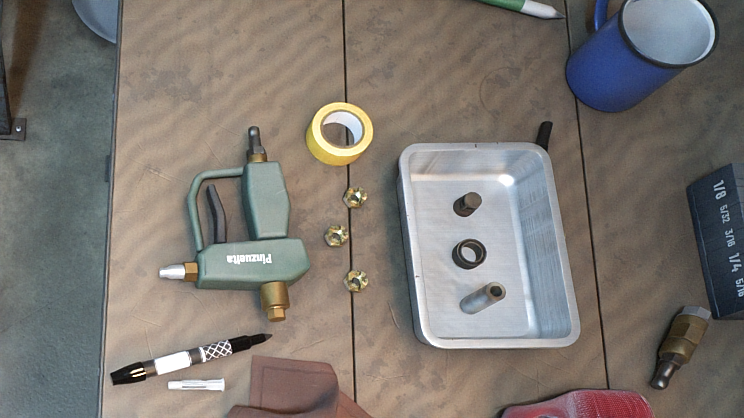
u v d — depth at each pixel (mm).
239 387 655
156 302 674
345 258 682
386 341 663
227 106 721
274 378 655
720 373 653
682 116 713
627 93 682
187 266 655
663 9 675
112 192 703
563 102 718
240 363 660
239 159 707
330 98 722
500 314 665
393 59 731
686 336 638
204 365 660
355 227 690
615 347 660
